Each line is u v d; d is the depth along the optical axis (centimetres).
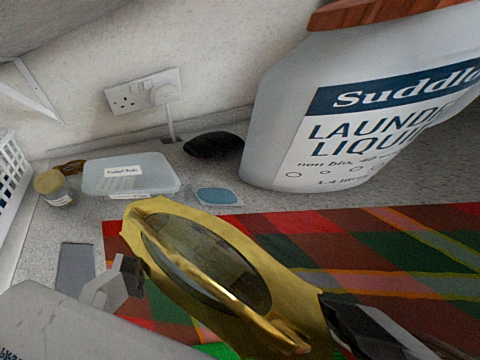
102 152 46.6
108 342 5.7
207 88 34.1
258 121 17.9
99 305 7.6
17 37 19.5
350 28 11.6
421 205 16.6
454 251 13.7
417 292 12.8
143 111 39.5
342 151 15.8
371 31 11.1
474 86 14.1
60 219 31.5
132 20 27.7
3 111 44.2
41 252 27.0
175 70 29.9
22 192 41.3
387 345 5.0
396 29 10.4
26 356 5.7
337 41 12.2
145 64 32.2
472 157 18.3
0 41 18.3
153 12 26.7
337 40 12.2
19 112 43.8
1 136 47.7
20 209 38.1
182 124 39.5
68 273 22.6
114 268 9.7
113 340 5.7
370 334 5.3
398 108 12.5
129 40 29.7
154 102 32.5
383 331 5.3
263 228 19.4
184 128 40.3
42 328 6.5
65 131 46.7
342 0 13.0
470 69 10.6
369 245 15.6
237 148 27.6
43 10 14.5
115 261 10.2
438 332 11.3
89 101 39.2
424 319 11.8
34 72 35.8
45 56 33.2
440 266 13.4
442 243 14.3
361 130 14.1
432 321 11.7
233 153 30.3
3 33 16.1
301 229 18.2
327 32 12.6
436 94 11.7
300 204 20.2
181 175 30.2
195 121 38.6
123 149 44.2
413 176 18.7
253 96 34.2
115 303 8.7
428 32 9.9
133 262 9.9
